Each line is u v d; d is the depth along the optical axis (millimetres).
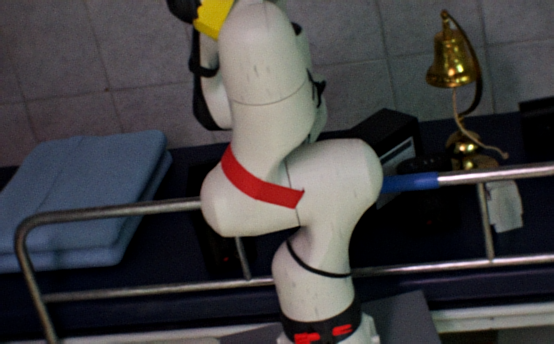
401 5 2704
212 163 2684
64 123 2974
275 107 1716
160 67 2863
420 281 2230
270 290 2291
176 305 2332
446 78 2350
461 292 2223
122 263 2459
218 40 1700
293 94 1718
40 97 2949
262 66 1677
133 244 2512
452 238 2306
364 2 2713
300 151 1849
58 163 2682
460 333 3099
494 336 2963
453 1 2682
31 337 2416
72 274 2462
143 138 2700
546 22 2675
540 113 2464
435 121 2693
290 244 1922
